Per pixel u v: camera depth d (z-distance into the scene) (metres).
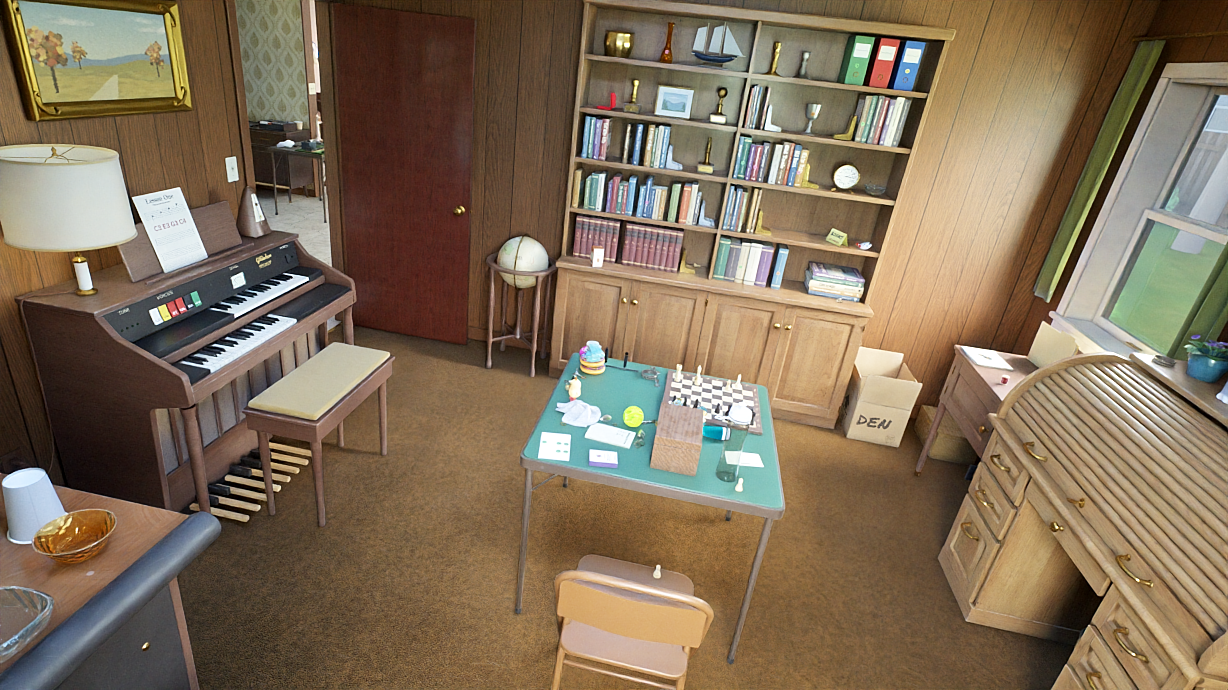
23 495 1.145
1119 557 1.800
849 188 3.494
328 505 2.798
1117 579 1.775
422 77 3.734
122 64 2.463
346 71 3.804
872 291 3.872
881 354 3.969
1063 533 2.072
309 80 7.153
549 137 3.874
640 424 2.334
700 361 3.845
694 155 3.750
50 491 1.184
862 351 3.984
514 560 2.617
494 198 4.087
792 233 3.751
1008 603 2.517
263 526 2.642
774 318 3.657
